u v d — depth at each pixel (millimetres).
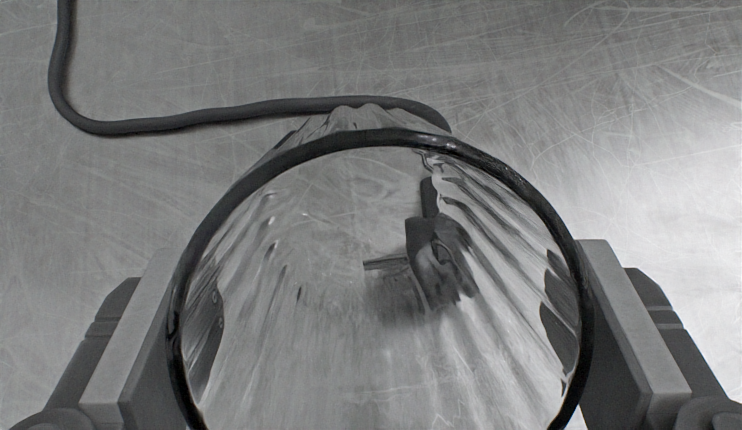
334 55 286
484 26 279
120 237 270
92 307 260
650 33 264
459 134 261
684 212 234
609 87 258
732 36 257
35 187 287
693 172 239
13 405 250
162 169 279
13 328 263
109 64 307
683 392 79
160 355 91
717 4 263
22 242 277
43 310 263
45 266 271
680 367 88
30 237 278
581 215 240
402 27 286
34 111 304
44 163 291
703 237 229
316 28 294
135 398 82
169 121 281
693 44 258
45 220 280
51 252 273
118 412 81
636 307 93
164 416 92
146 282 100
